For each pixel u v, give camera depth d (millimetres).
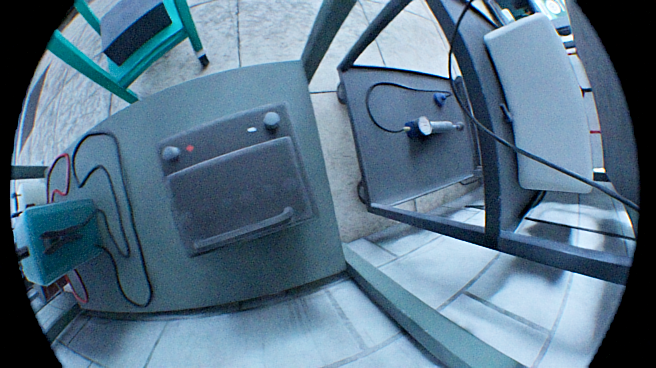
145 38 241
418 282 373
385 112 566
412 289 357
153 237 316
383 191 578
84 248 176
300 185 252
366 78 541
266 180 239
